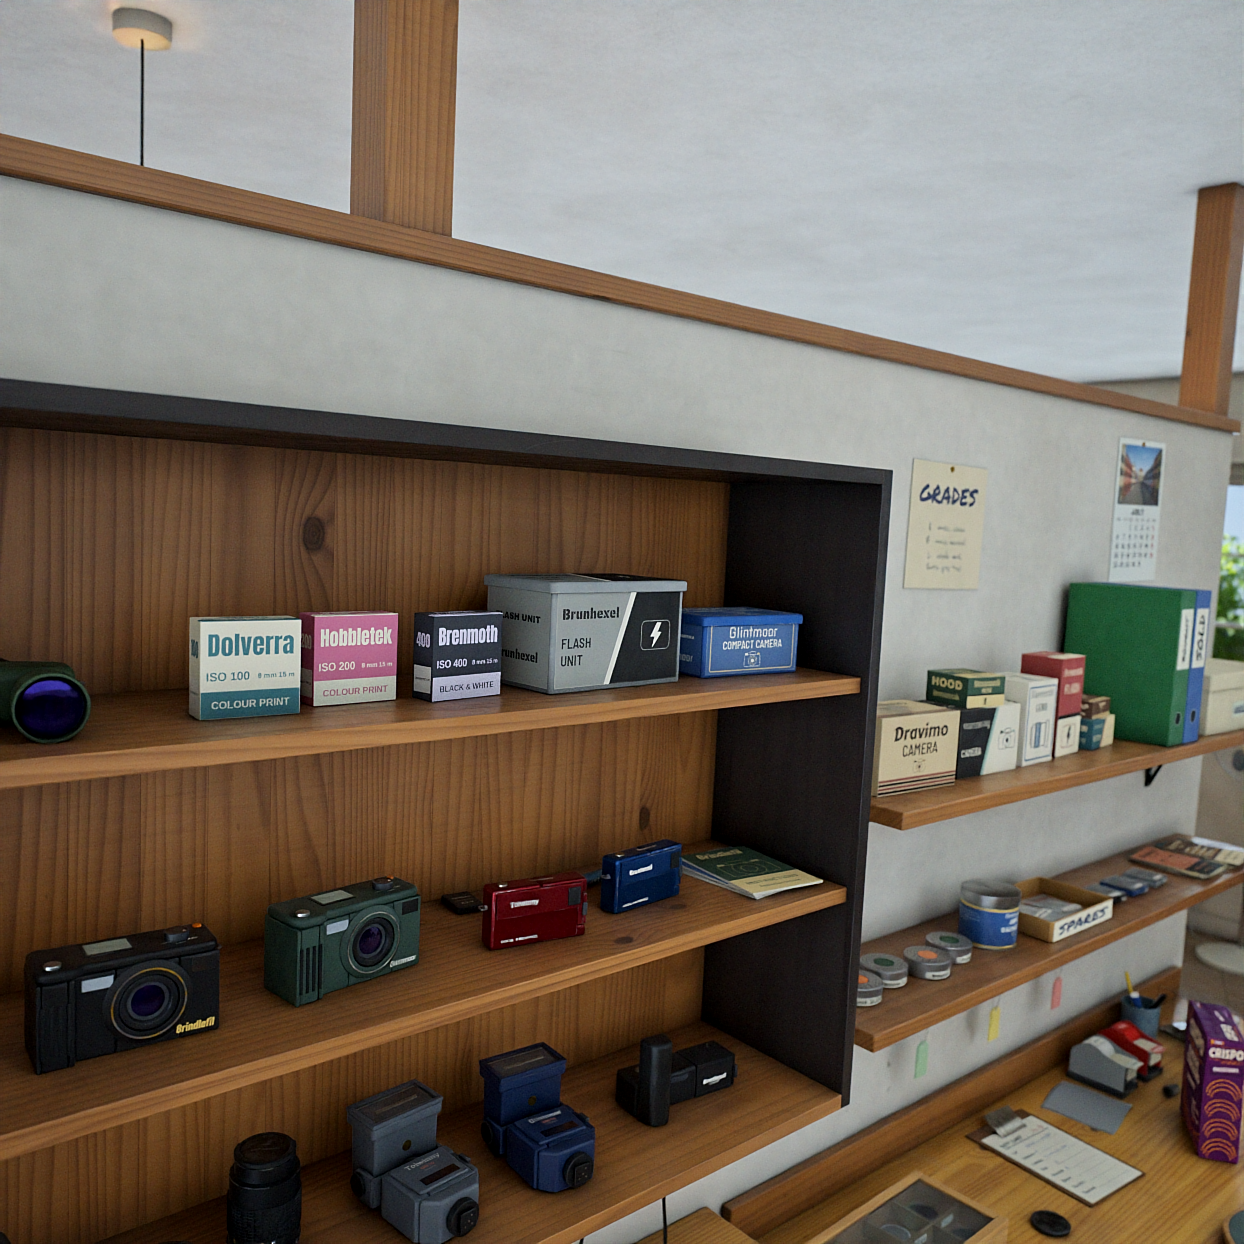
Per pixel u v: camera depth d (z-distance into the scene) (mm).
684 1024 1475
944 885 1881
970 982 1606
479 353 1176
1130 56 1780
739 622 1228
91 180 906
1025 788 1568
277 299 1028
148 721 845
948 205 2643
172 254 964
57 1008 802
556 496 1247
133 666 966
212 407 752
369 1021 907
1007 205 2620
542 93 2054
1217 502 2451
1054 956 1722
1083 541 2074
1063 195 2524
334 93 2102
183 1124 1038
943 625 1799
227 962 1009
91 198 918
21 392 676
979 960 1690
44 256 900
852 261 3246
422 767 1169
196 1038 865
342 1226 1034
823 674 1287
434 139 1127
